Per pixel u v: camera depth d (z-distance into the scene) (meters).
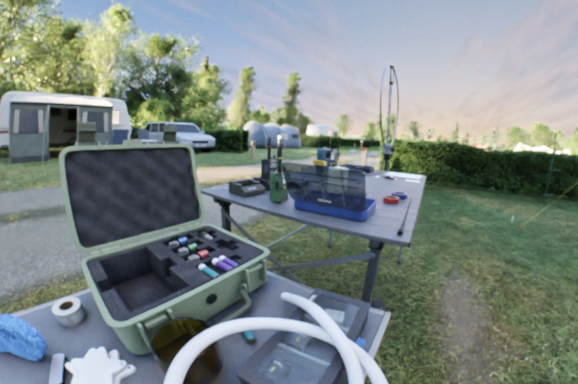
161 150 0.463
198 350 0.161
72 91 12.417
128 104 20.206
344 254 1.560
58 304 0.189
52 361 0.105
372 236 0.460
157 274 0.358
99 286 0.230
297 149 15.006
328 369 0.194
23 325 0.101
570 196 3.026
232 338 0.264
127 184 0.383
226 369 0.206
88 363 0.130
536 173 3.348
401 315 0.924
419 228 2.128
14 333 0.085
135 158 0.405
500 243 1.706
